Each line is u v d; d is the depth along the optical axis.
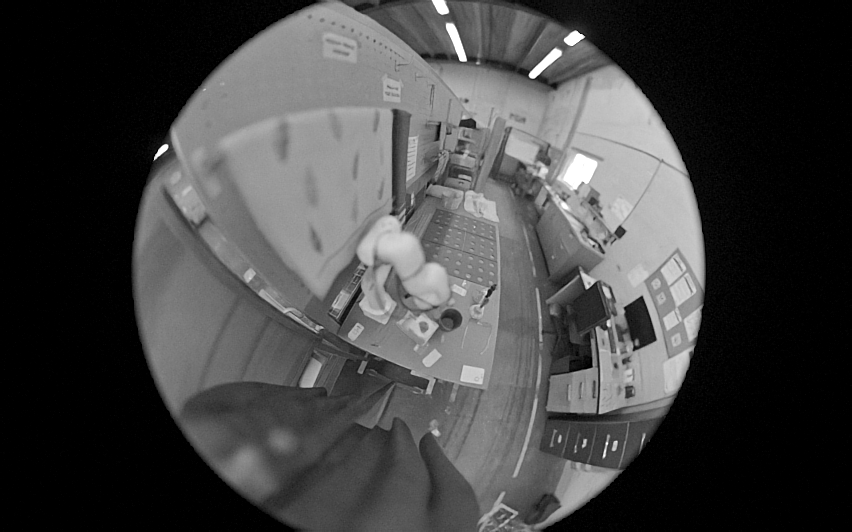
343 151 0.251
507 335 1.526
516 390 1.143
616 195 0.976
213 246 2.000
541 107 2.798
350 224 0.386
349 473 0.123
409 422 0.980
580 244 1.395
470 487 0.131
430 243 1.061
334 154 0.235
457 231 1.169
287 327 0.445
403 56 0.252
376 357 1.332
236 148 0.069
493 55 1.511
